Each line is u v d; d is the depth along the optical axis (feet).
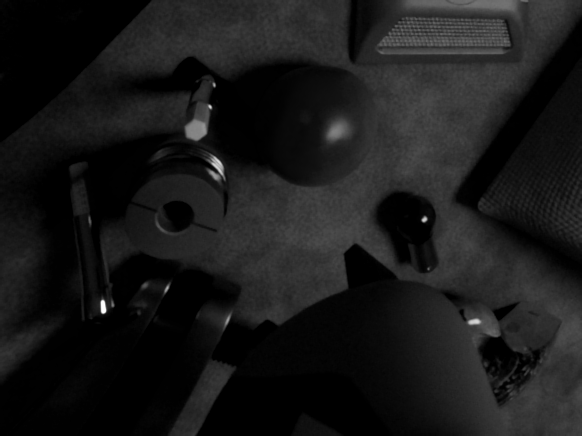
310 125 0.785
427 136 1.035
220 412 0.369
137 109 0.842
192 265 0.900
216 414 0.374
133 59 0.832
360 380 0.344
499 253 1.128
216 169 0.789
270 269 0.951
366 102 0.855
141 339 0.844
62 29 0.628
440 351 0.372
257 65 0.904
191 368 0.800
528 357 1.018
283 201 0.946
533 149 1.028
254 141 0.830
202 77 0.829
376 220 1.016
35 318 0.828
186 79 0.857
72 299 0.840
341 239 0.995
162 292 0.810
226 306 0.832
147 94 0.845
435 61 1.011
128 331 0.794
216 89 0.869
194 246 0.742
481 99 1.069
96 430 0.882
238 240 0.924
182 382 0.796
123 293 0.864
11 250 0.804
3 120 0.644
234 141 0.904
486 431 0.325
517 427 1.206
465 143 1.067
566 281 1.204
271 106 0.812
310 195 0.963
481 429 0.323
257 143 0.817
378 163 1.004
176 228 0.742
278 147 0.788
